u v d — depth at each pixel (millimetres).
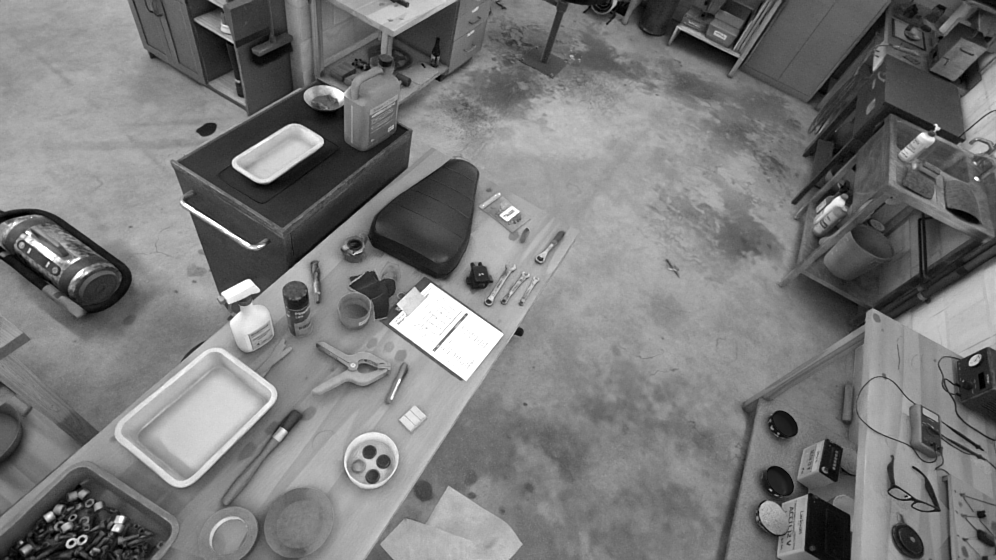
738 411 2673
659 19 4944
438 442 1390
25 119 2775
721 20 4837
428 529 2013
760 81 5004
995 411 1759
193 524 1159
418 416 1413
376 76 1721
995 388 1710
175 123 2997
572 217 3269
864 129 3345
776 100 4841
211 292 2417
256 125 1791
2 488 1658
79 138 2780
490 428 2324
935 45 3962
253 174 1653
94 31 3314
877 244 3130
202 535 1129
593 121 3961
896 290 2960
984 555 1448
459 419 2317
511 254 1847
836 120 4048
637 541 2172
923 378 1850
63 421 1639
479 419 2337
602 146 3793
